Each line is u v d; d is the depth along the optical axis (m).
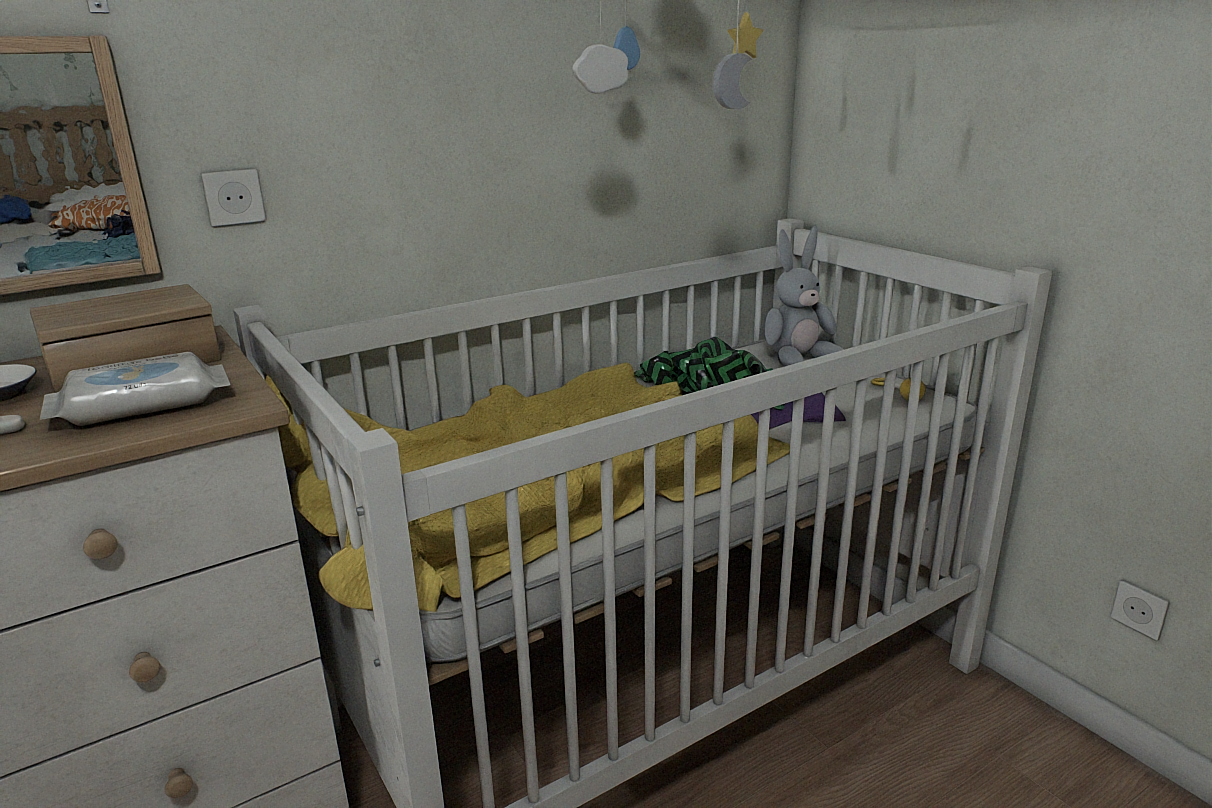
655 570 1.229
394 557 0.928
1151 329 1.401
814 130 1.908
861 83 1.773
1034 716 1.693
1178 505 1.429
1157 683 1.531
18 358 1.261
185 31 1.248
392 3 1.394
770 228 2.023
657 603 2.063
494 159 1.579
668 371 1.719
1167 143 1.319
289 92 1.351
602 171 1.716
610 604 1.160
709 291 1.978
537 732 1.680
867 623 1.560
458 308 1.555
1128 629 1.554
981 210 1.609
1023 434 1.643
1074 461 1.567
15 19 1.137
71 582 0.988
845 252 1.835
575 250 1.740
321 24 1.345
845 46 1.786
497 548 1.142
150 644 1.063
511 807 1.196
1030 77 1.474
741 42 1.361
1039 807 1.491
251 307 1.373
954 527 1.748
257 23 1.296
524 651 1.099
